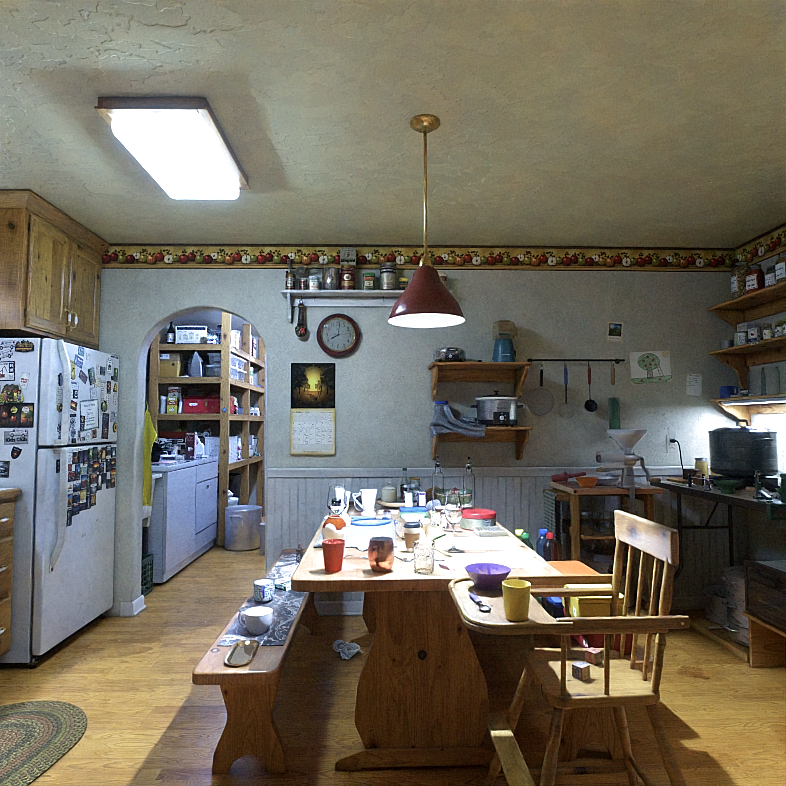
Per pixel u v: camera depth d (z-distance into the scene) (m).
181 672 2.757
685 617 1.340
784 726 2.229
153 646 3.081
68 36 1.719
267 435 3.674
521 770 1.407
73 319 3.328
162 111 2.054
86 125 2.240
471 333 3.756
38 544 2.819
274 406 3.686
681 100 2.076
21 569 2.808
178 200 3.006
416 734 1.993
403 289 3.663
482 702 2.007
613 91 2.022
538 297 3.785
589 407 3.703
